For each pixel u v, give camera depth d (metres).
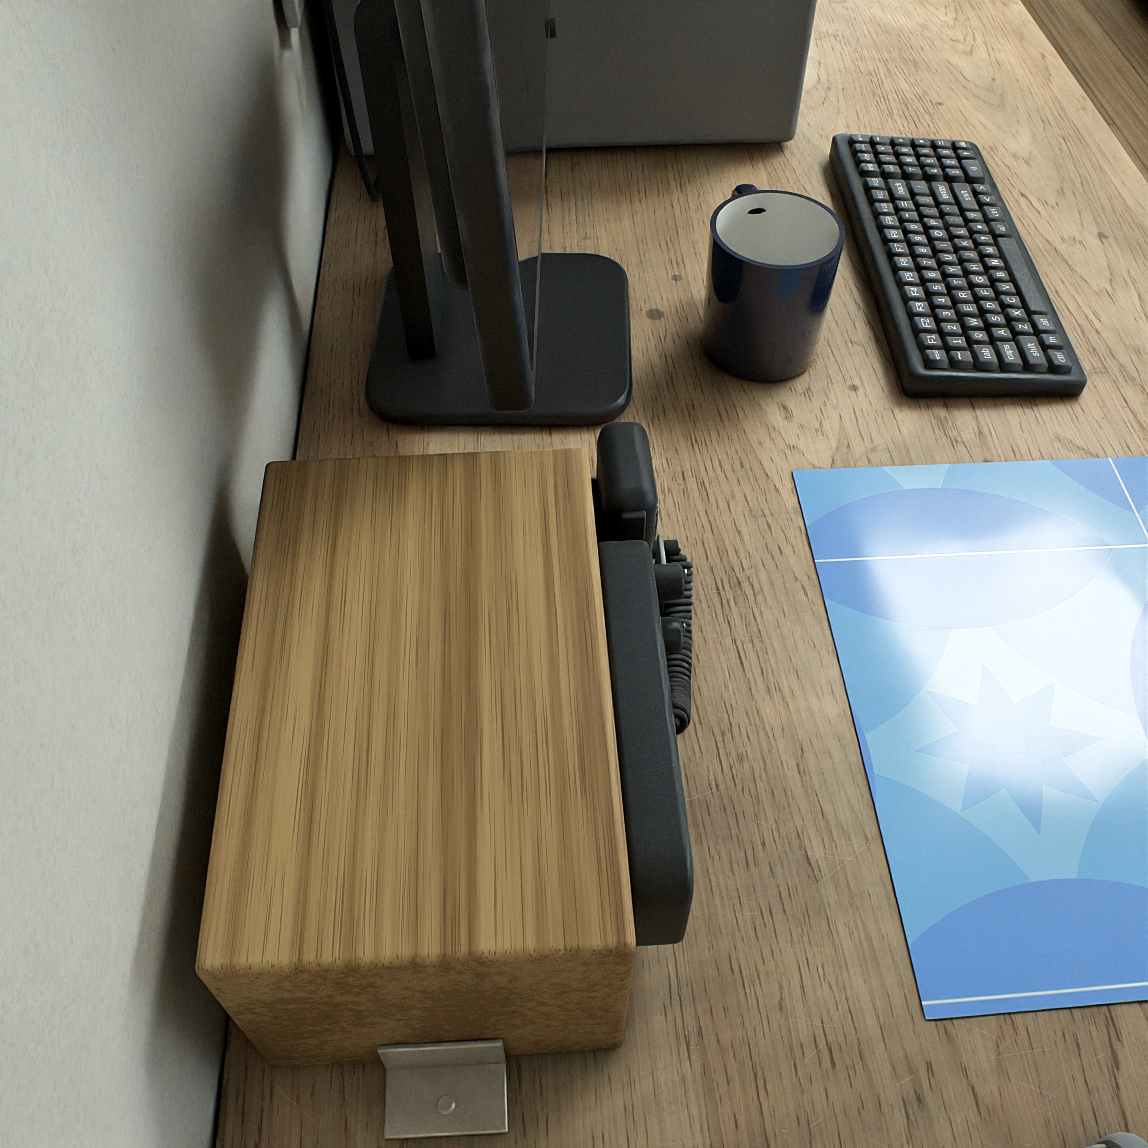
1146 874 0.519
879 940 0.502
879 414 0.711
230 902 0.388
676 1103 0.459
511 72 0.472
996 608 0.615
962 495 0.667
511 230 0.459
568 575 0.477
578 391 0.706
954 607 0.616
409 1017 0.420
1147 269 0.808
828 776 0.553
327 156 0.872
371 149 0.875
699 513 0.659
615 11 0.801
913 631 0.606
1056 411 0.714
